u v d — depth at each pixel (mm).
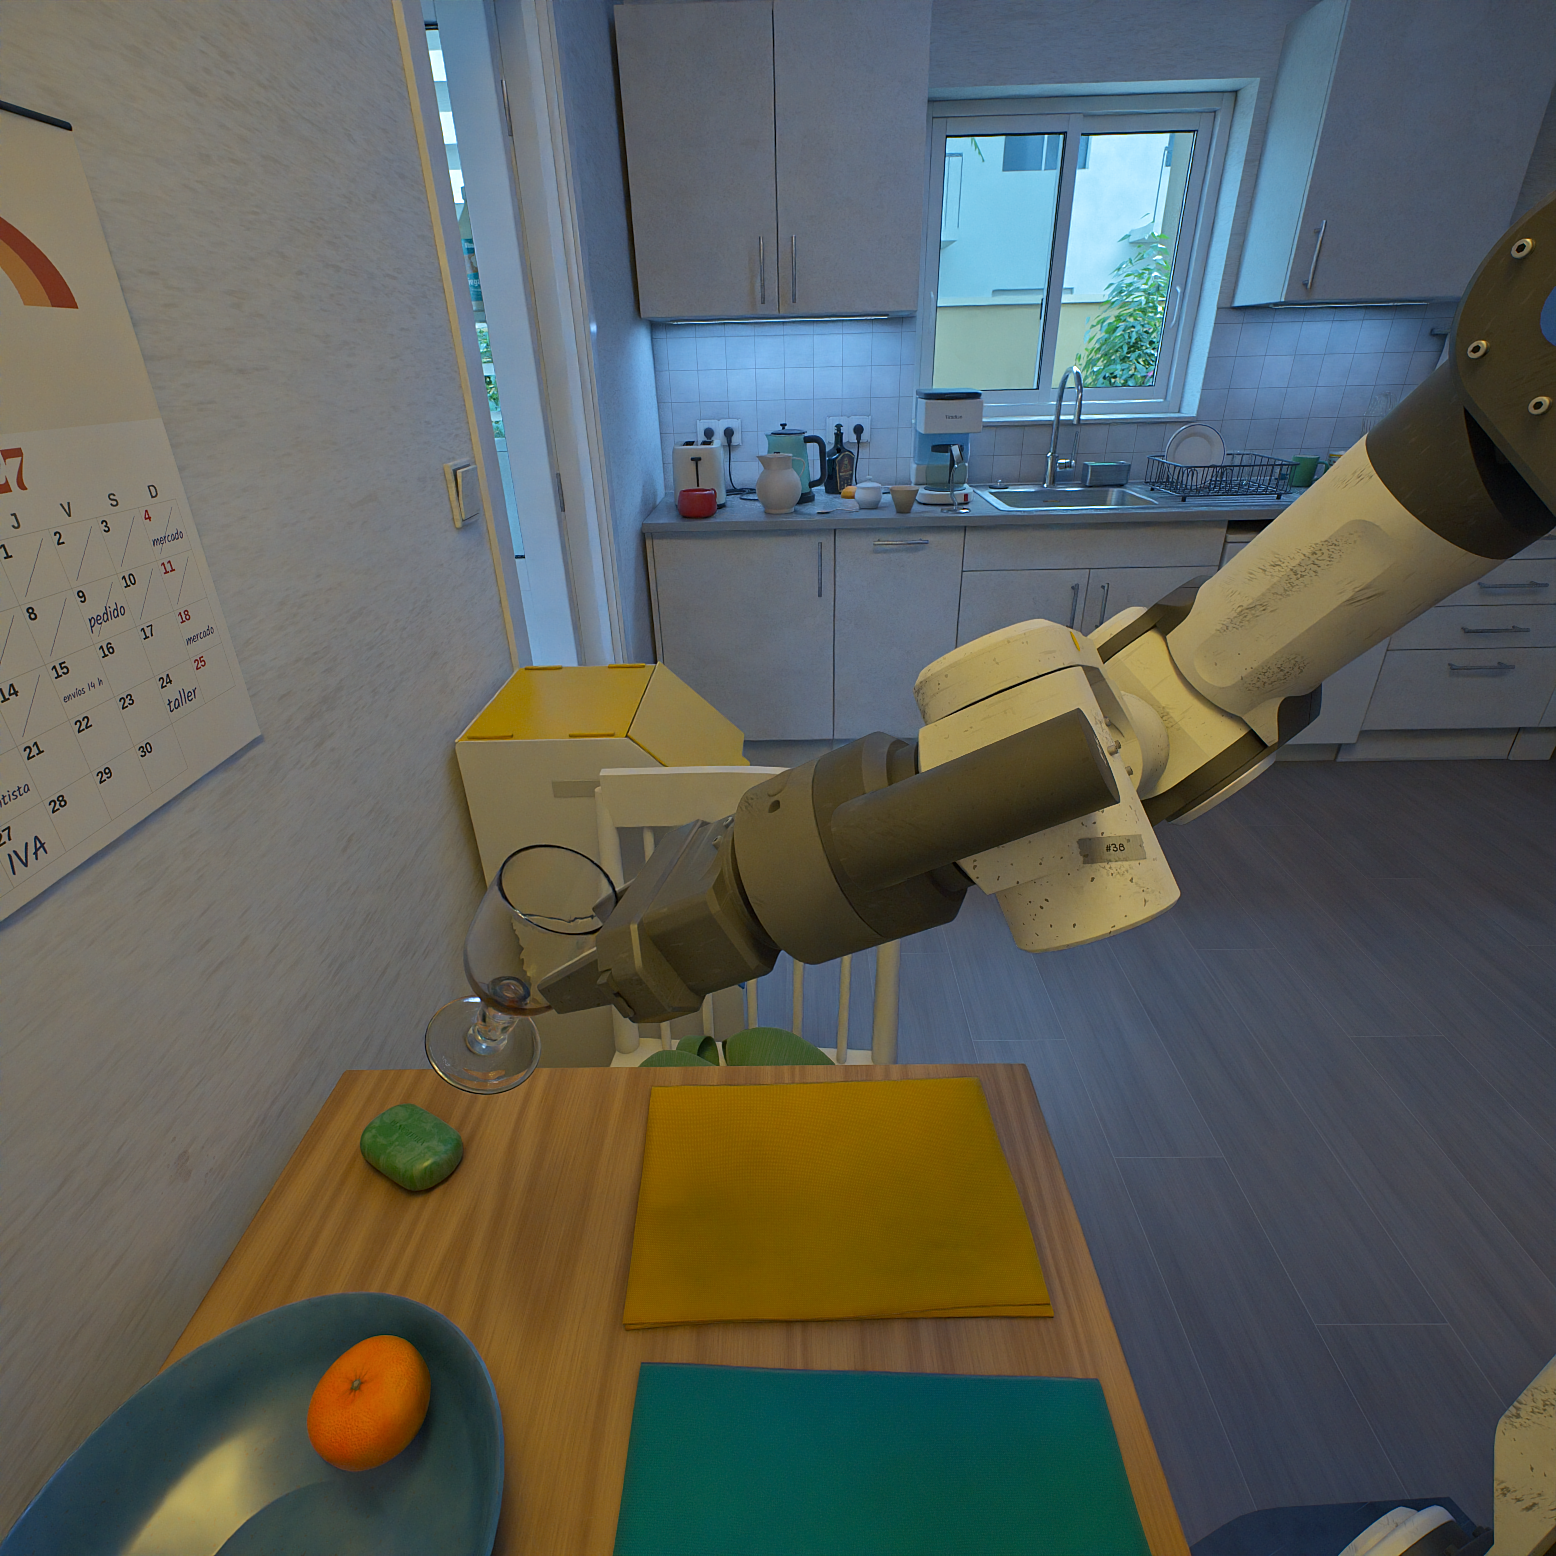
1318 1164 1500
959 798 275
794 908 338
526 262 1817
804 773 352
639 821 1058
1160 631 521
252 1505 476
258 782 710
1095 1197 1451
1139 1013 1849
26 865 491
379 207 939
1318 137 2270
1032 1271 588
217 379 668
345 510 856
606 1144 700
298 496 775
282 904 741
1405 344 2777
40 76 513
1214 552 2535
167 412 613
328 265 832
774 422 2905
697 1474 486
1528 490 372
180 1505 467
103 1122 547
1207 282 2791
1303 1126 1573
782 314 2487
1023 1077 754
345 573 854
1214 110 2636
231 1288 598
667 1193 650
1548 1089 1637
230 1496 476
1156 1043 1768
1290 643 446
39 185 497
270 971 722
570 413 1948
